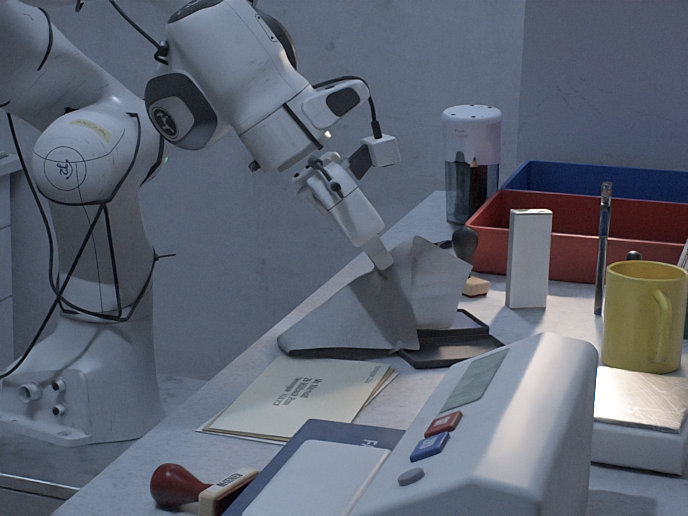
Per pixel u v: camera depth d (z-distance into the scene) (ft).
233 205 10.855
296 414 4.134
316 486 2.864
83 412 5.568
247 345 11.075
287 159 4.649
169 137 4.887
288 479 2.895
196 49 4.601
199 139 4.833
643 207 6.429
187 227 10.994
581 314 5.313
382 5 10.224
